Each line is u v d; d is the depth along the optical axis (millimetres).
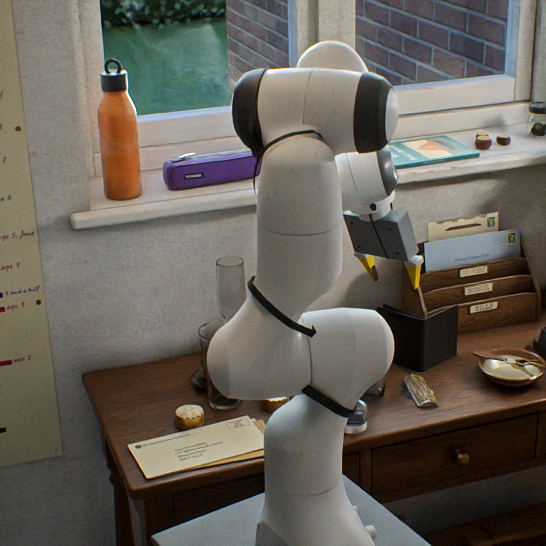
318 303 2258
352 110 1372
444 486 2001
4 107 1891
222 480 1797
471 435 1978
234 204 2075
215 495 1830
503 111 2463
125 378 2083
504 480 2621
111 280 2079
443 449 1967
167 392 2030
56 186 1975
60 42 1885
